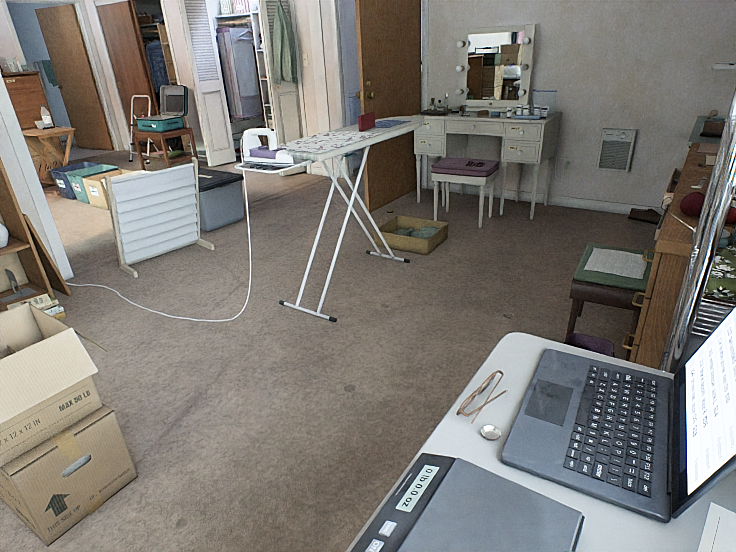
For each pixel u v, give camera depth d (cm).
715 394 66.0
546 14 354.0
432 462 69.3
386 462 166.1
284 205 443.7
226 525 147.2
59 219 440.4
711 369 71.3
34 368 131.5
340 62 471.6
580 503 64.8
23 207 289.6
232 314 265.0
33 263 280.5
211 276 311.3
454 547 55.9
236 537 143.4
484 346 225.3
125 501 157.1
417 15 401.3
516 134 354.9
